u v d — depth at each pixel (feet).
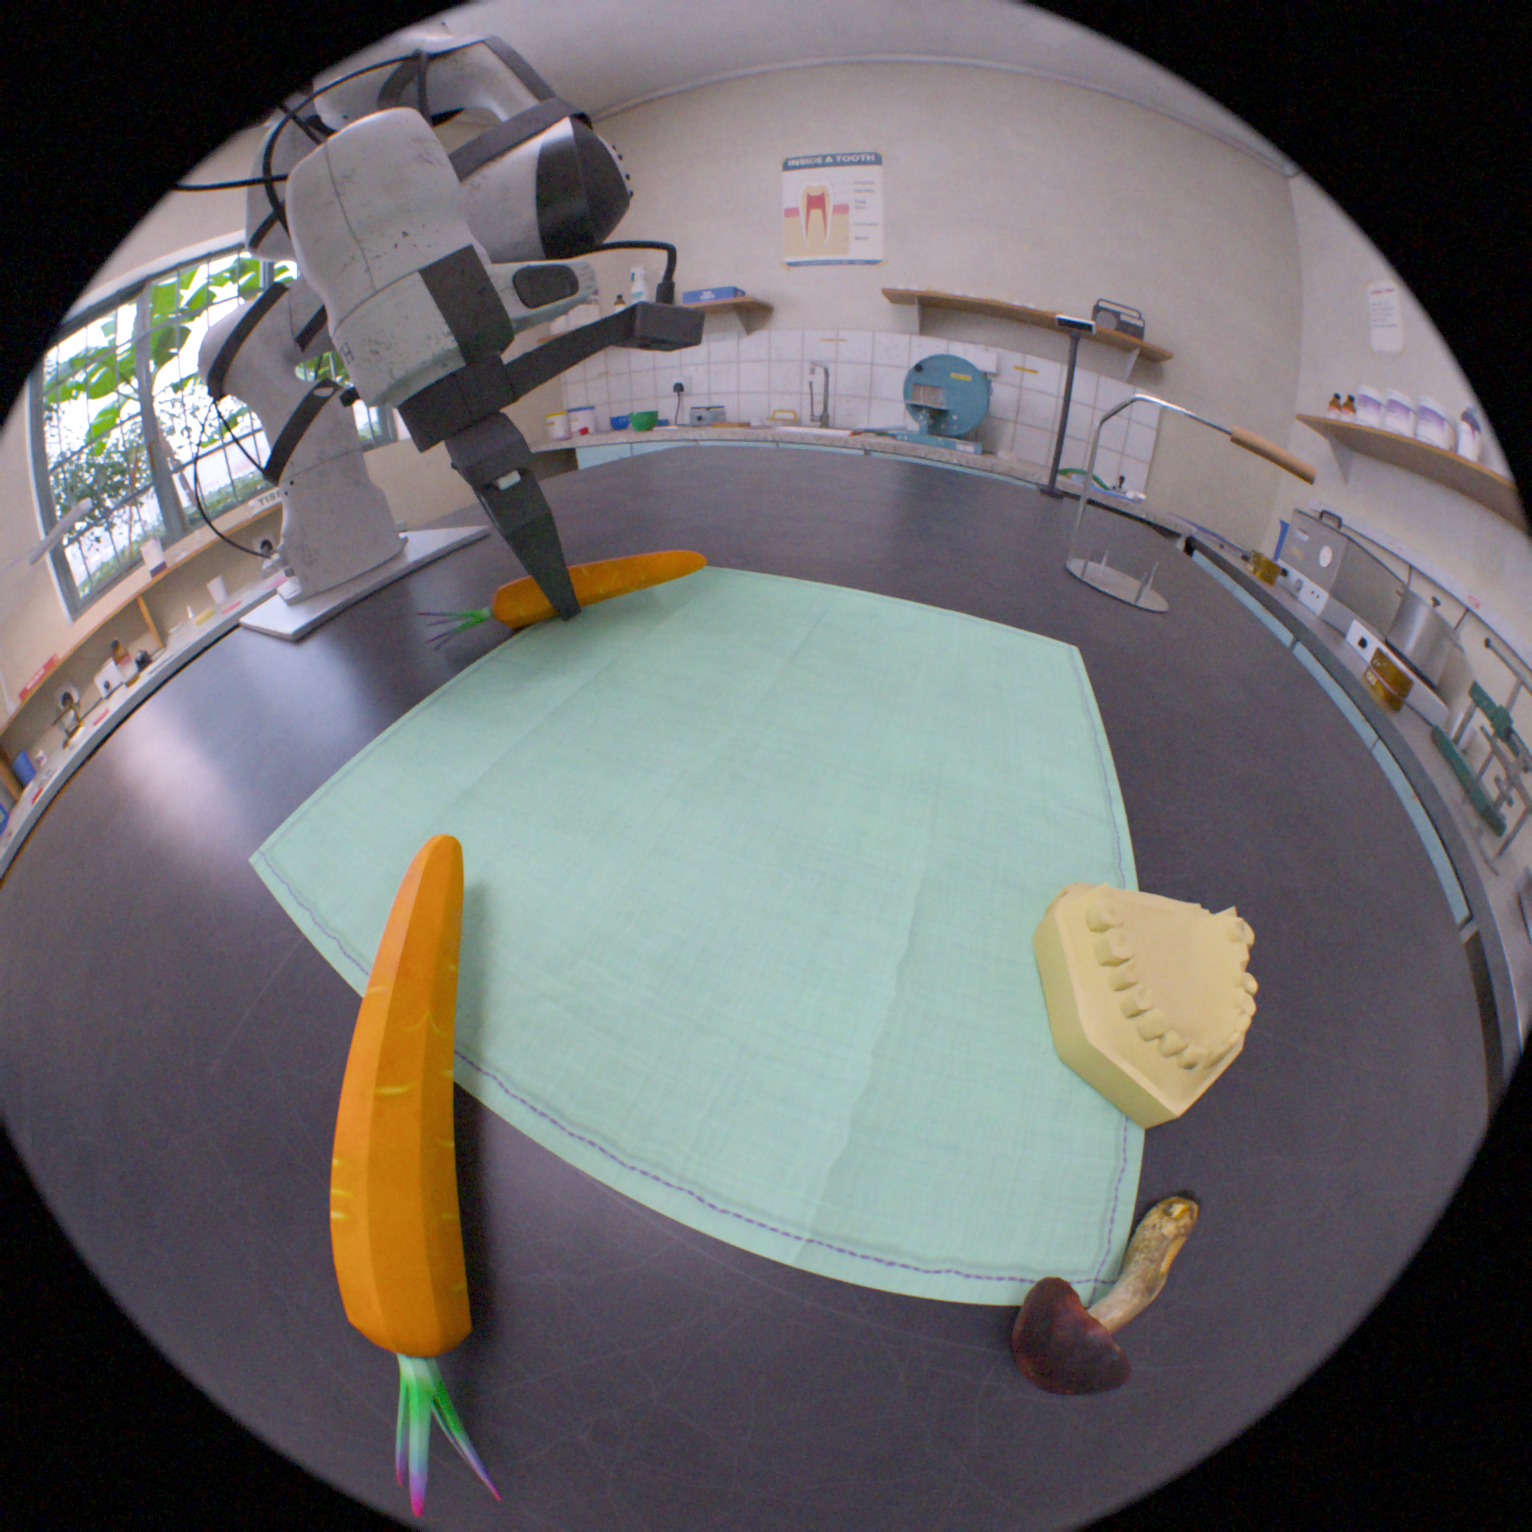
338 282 0.270
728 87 1.860
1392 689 0.920
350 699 0.753
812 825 0.526
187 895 0.397
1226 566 2.463
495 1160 0.270
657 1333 0.183
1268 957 0.345
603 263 4.704
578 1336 0.173
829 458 3.072
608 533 1.442
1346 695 1.169
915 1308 0.191
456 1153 0.268
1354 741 0.695
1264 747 0.648
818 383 5.239
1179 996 0.298
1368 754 0.652
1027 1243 0.212
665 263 4.540
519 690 0.734
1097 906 0.333
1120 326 2.797
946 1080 0.323
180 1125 0.178
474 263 0.351
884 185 2.838
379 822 0.521
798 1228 0.245
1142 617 1.078
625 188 0.441
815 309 4.522
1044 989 0.366
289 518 1.074
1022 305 3.136
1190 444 3.457
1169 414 3.382
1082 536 1.811
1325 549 1.661
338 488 1.125
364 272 0.274
